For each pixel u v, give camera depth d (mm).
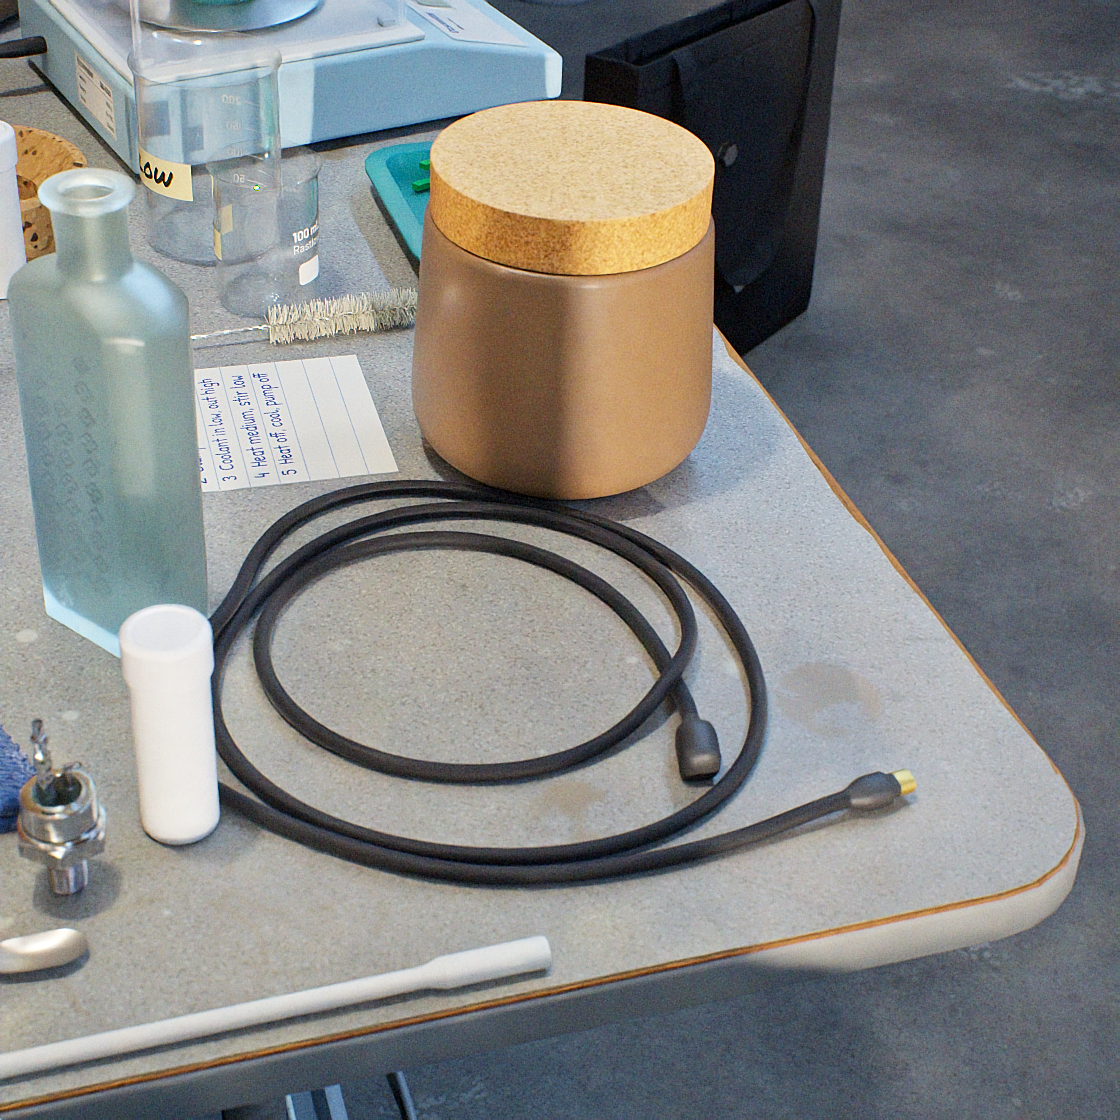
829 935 681
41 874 685
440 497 878
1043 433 2375
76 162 1061
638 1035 1612
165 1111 626
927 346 2529
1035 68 3283
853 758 751
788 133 2378
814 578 842
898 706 777
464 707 765
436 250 834
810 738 760
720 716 768
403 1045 643
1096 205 2879
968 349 2528
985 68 3273
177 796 686
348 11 1173
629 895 689
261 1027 636
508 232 802
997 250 2751
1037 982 1676
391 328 995
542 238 799
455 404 853
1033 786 743
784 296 2514
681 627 802
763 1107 1559
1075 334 2571
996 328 2575
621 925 678
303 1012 637
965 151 3009
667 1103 1558
